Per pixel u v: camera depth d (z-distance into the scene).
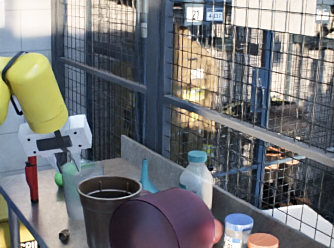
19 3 2.435
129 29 2.775
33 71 0.833
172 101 1.673
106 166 1.891
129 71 2.523
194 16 2.265
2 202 2.305
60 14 2.468
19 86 0.839
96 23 2.668
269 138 1.300
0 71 0.857
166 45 1.677
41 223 1.434
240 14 1.383
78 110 2.737
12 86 0.851
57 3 2.452
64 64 2.509
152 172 1.791
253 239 1.165
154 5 1.677
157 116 1.763
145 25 2.141
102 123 2.830
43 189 1.669
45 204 1.558
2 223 2.163
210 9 2.299
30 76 0.830
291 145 1.236
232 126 1.424
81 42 2.651
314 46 3.380
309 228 2.465
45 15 2.517
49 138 0.951
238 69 3.212
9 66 0.847
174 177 1.670
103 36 2.706
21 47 2.495
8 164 2.605
